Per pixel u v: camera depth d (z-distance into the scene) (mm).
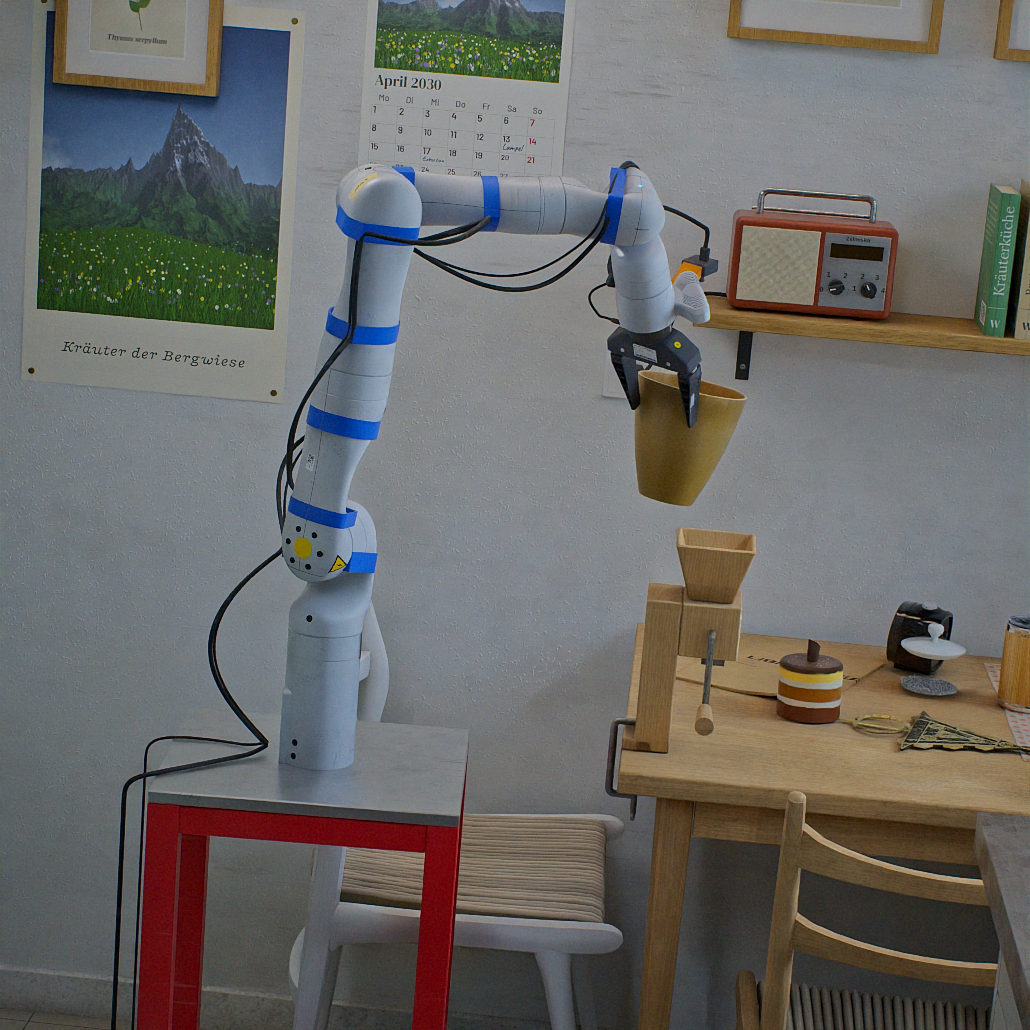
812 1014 3242
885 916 3927
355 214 2965
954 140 3656
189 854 3372
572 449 3802
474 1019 4007
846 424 3761
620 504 3815
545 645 3873
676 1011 3990
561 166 3706
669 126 3684
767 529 3806
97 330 3817
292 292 3782
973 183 3668
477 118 3700
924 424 3751
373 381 3032
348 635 3132
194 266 3783
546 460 3809
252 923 4013
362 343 3009
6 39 3732
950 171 3666
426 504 3839
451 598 3868
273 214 3757
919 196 3678
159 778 3087
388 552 3860
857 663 3691
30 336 3828
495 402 3795
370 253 2978
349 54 3697
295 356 3803
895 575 3806
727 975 3970
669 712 3219
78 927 4038
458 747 3289
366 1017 4021
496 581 3857
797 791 2837
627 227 3062
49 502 3885
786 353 3744
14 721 3969
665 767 3181
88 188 3770
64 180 3770
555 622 3864
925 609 3659
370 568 3142
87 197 3773
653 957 3263
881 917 3928
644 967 3279
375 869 3598
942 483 3769
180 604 3905
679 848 3225
